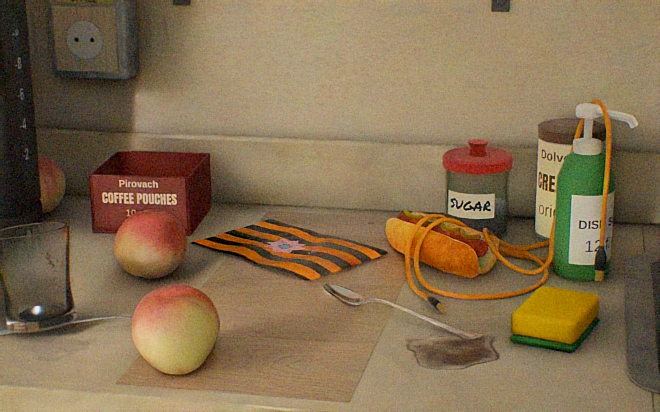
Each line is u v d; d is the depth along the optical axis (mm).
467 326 1322
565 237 1438
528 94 1646
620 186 1636
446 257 1447
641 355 1243
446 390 1174
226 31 1704
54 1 1692
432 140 1688
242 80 1718
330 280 1454
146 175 1730
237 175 1737
